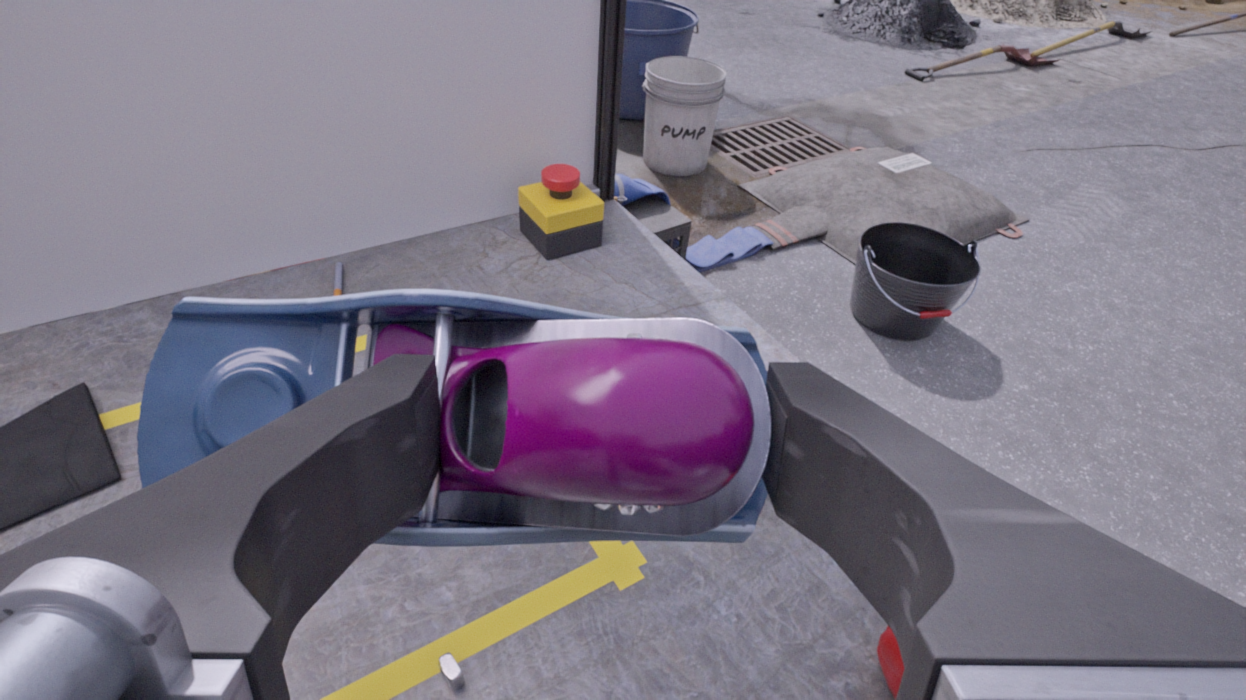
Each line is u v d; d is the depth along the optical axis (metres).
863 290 1.863
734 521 0.161
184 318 0.158
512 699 0.360
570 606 0.403
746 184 2.556
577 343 0.124
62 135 0.492
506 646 0.382
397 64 0.586
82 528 0.083
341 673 0.365
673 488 0.115
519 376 0.123
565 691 0.365
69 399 0.488
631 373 0.113
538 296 0.636
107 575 0.060
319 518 0.104
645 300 0.643
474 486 0.144
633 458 0.111
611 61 0.675
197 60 0.508
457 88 0.628
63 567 0.059
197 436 0.155
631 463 0.111
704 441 0.113
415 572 0.413
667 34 2.704
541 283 0.653
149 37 0.484
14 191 0.497
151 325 0.569
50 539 0.081
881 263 2.021
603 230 0.736
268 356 0.158
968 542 0.086
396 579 0.408
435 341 0.146
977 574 0.080
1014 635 0.071
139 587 0.061
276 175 0.589
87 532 0.082
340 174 0.619
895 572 0.102
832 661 0.388
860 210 2.282
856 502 0.111
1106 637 0.071
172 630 0.063
